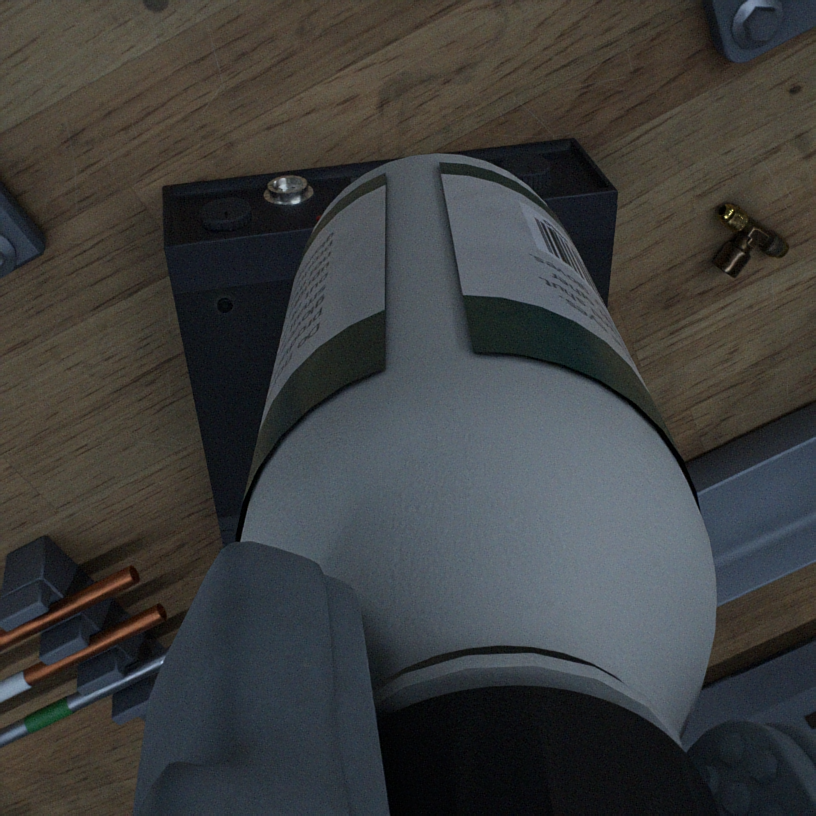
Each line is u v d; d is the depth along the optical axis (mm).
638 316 511
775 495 606
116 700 547
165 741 72
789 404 569
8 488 495
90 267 436
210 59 395
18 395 466
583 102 437
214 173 422
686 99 446
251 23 390
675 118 450
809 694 651
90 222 424
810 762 91
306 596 75
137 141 408
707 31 429
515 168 414
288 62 402
